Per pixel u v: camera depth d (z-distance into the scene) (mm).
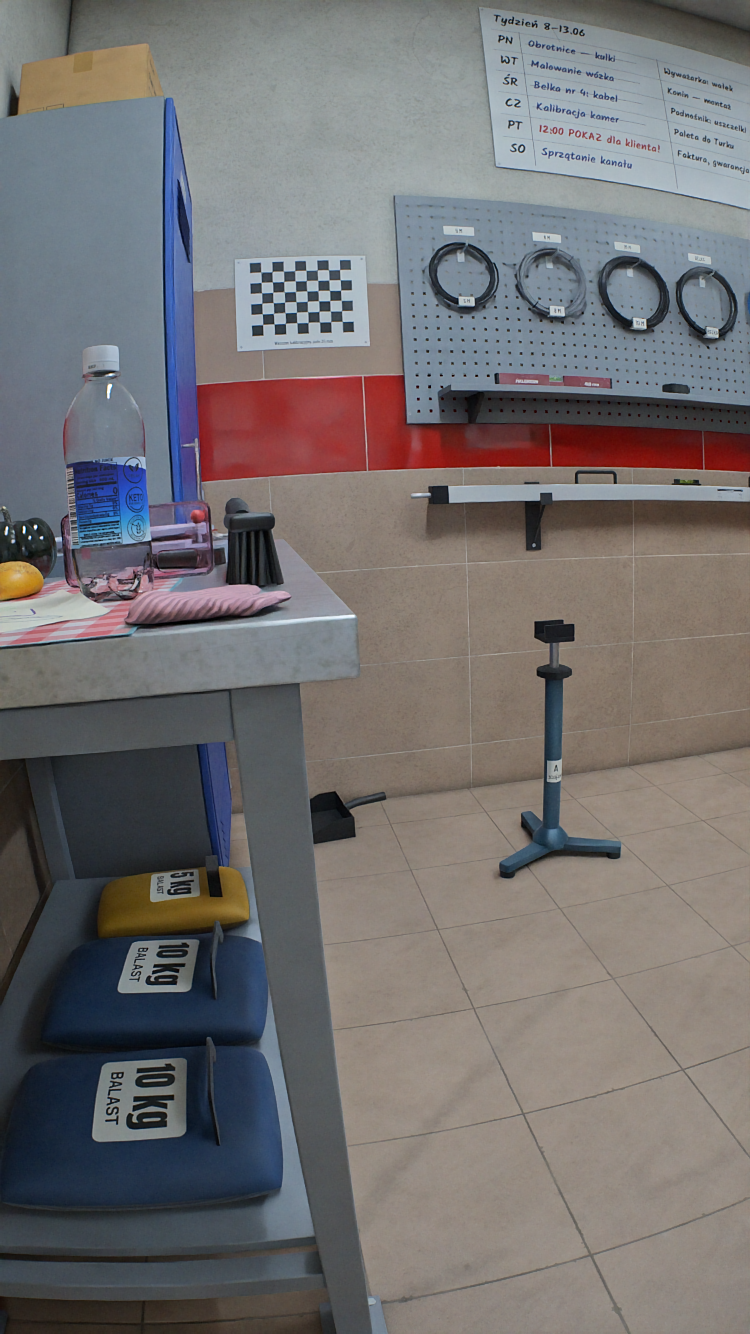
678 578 2442
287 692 469
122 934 1250
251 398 2073
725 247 2177
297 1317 704
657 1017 1263
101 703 454
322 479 2166
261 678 447
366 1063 1216
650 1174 897
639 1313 666
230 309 1997
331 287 2030
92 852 1602
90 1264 613
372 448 2169
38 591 749
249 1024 977
